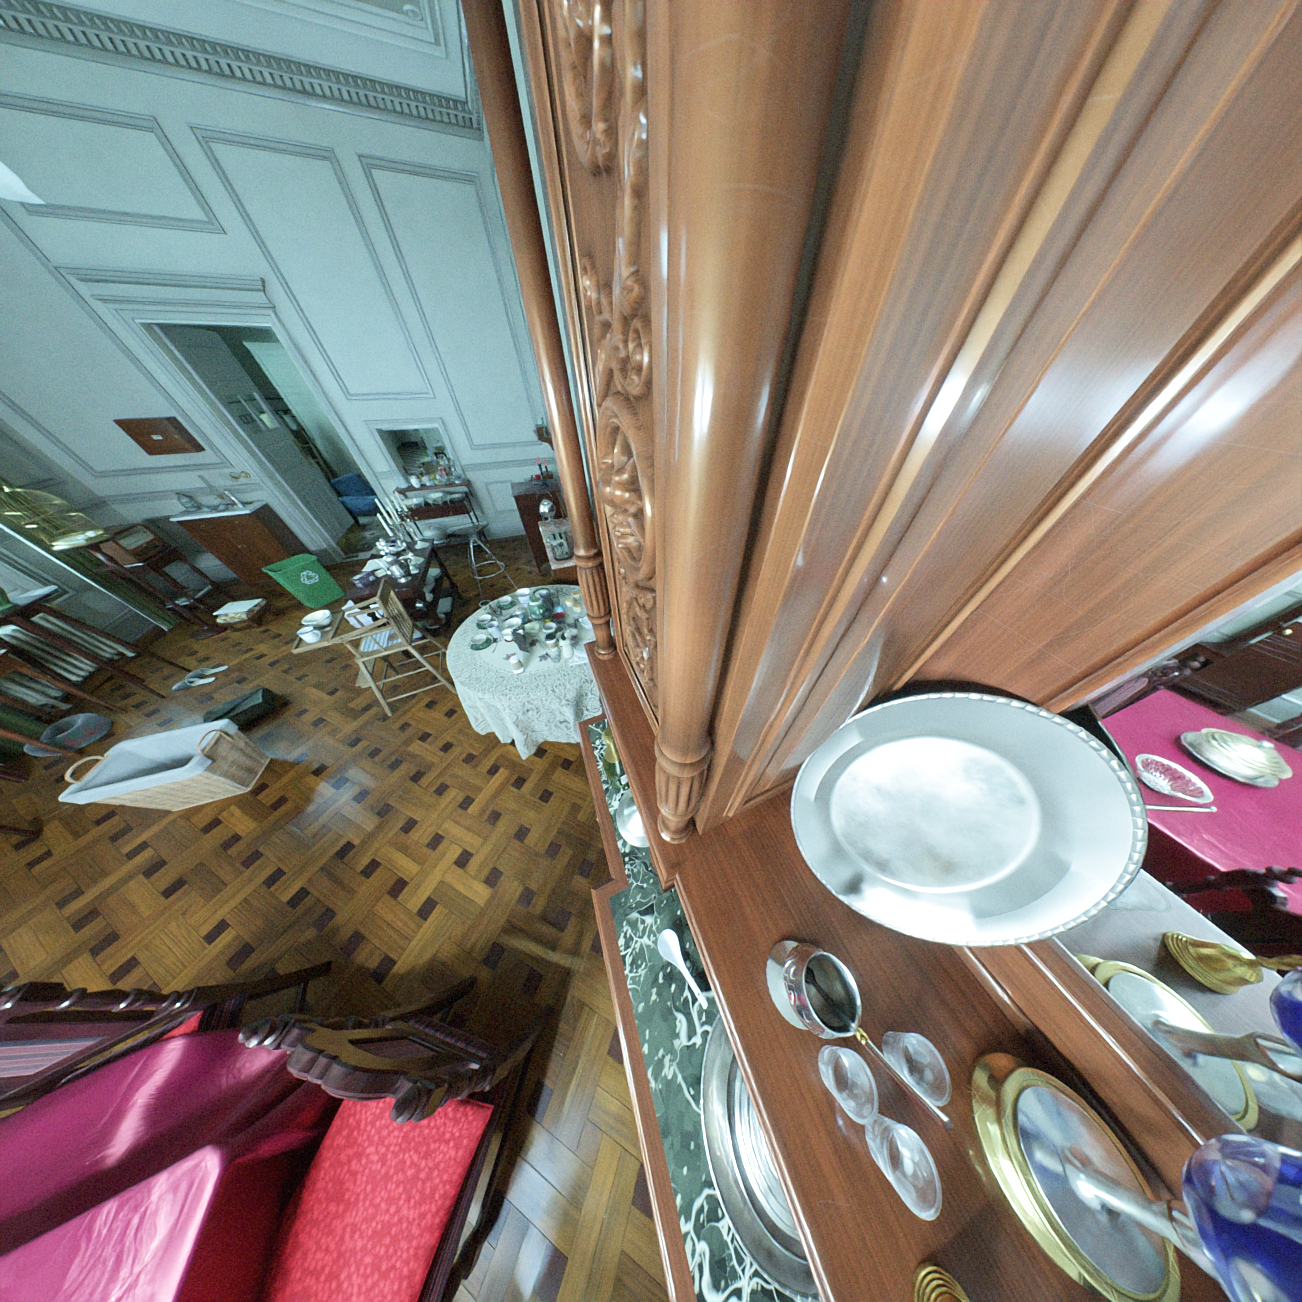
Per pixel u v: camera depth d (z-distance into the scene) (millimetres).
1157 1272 255
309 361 3085
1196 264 123
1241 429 173
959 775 349
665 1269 471
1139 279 116
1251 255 137
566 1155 1057
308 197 2560
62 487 2871
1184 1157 276
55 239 2286
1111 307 120
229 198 2432
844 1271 276
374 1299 661
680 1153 534
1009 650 292
